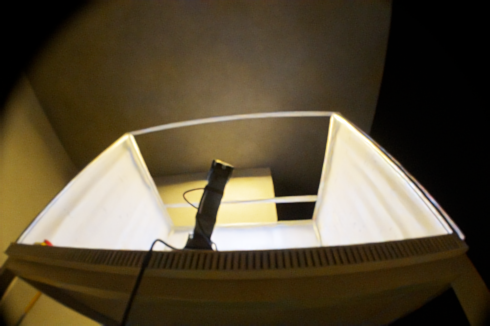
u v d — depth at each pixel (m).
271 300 0.290
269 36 1.640
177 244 1.664
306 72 1.898
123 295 0.323
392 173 0.598
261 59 1.826
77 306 0.627
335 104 2.140
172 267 0.305
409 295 0.423
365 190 0.800
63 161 2.561
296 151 2.666
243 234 1.691
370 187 0.743
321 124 2.351
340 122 0.988
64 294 0.575
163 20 1.478
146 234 1.356
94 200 0.865
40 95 1.839
